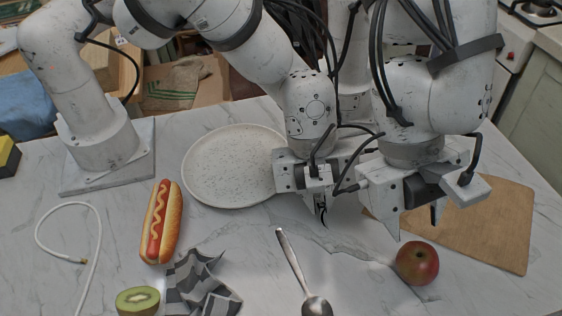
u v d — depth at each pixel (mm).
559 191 970
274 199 648
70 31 544
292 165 546
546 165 1003
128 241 600
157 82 1570
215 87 1536
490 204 613
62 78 558
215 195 649
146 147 724
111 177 680
